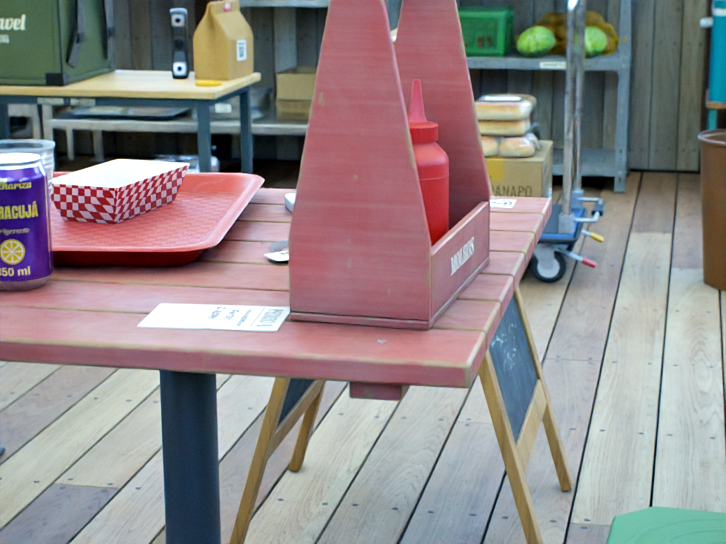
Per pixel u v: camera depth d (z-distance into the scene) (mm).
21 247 1422
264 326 1308
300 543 2670
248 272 1502
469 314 1346
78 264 1533
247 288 1444
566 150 4321
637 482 2935
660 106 6134
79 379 3588
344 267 1303
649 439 3165
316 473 2992
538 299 4266
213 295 1416
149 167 1851
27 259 1427
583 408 3360
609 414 3319
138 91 4486
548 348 3808
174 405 1620
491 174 4393
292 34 6381
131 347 1263
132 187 1712
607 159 5921
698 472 2983
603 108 6194
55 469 3024
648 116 6153
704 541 1574
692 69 6072
